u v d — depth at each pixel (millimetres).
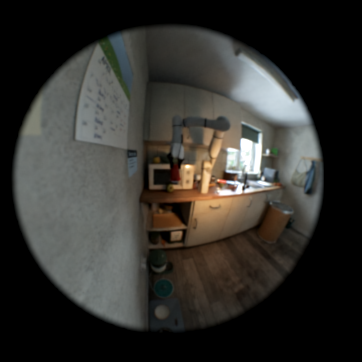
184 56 444
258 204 991
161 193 838
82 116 108
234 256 831
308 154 635
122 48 122
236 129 925
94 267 115
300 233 646
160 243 1013
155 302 418
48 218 58
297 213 838
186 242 964
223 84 728
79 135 112
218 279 595
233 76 551
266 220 976
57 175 79
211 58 413
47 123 51
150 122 814
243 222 1030
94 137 157
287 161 1139
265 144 1387
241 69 420
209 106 823
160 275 704
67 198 96
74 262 75
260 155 1439
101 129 178
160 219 1040
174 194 824
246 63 329
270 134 1342
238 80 580
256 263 623
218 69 524
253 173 1499
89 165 155
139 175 736
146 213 998
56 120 63
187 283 608
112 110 210
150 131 839
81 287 61
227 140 951
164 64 557
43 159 55
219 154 1308
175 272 743
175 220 1029
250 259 710
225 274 631
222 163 1354
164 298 461
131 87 323
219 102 815
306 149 662
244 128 1299
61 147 82
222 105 828
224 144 960
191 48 347
